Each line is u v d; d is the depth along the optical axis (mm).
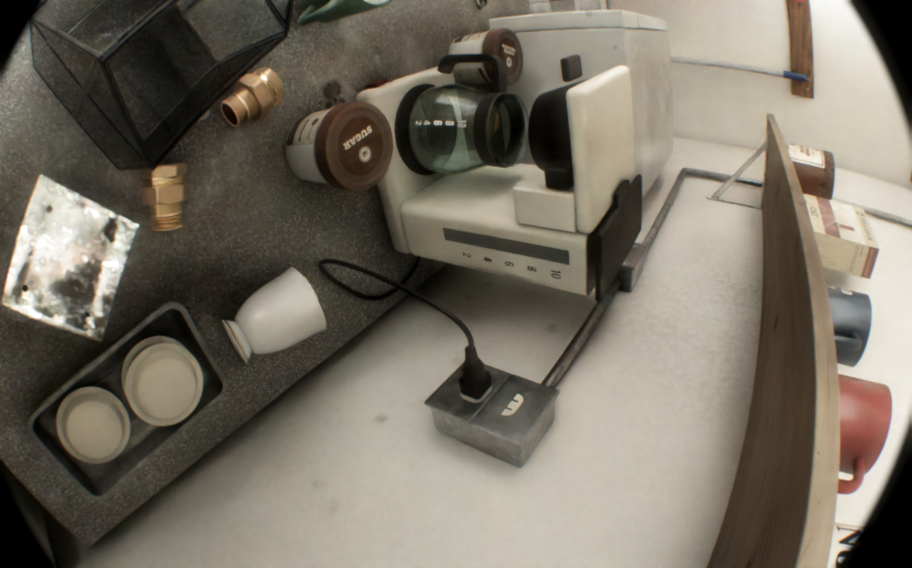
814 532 107
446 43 648
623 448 416
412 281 705
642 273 696
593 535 336
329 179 441
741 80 1149
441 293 744
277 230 489
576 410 477
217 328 446
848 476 273
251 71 410
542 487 397
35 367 266
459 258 564
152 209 336
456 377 490
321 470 453
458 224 533
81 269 254
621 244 492
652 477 374
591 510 361
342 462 461
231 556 349
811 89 964
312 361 570
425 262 722
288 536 375
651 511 341
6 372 237
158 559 333
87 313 311
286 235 501
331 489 428
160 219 339
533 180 571
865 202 781
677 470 372
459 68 657
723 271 655
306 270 536
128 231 285
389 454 465
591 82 379
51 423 279
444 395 468
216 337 446
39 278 222
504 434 408
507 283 738
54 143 255
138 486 370
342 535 376
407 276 687
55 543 314
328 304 575
